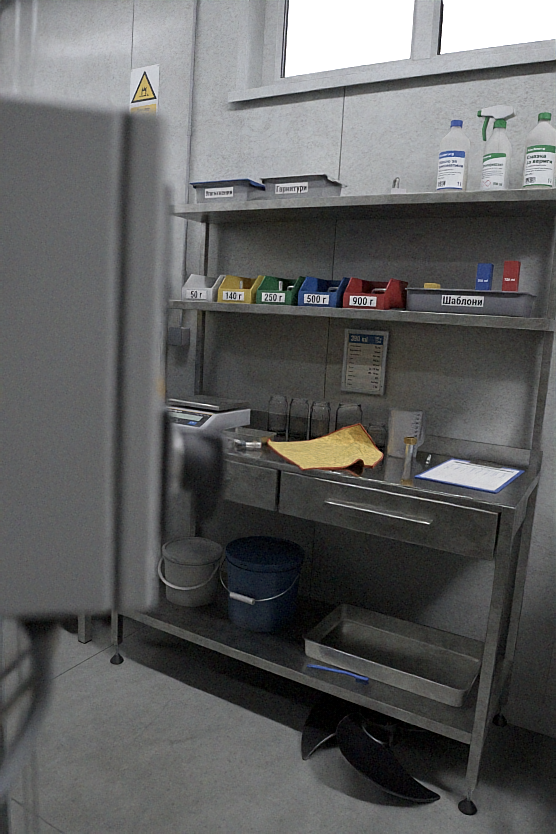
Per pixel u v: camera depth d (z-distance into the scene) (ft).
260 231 7.682
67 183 0.803
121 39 8.469
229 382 8.157
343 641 6.765
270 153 7.496
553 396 6.188
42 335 0.827
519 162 6.105
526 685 6.615
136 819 5.122
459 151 5.888
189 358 8.445
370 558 7.401
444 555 6.936
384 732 5.842
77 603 0.900
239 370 8.057
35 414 0.842
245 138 7.647
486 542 5.066
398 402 7.021
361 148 6.915
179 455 0.999
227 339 8.100
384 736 5.849
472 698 5.827
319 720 6.350
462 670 6.290
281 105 7.352
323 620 6.838
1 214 0.789
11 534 0.860
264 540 7.497
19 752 0.954
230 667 7.551
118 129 0.810
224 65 7.686
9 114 0.772
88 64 8.821
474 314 5.785
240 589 6.872
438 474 5.793
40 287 0.816
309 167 7.258
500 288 6.334
